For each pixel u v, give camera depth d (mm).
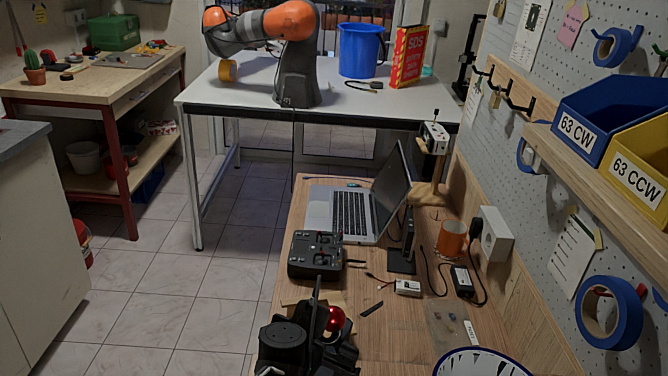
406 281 1144
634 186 375
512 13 1161
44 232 1586
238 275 2202
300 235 1239
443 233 1246
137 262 2233
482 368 733
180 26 2827
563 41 886
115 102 2033
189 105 1857
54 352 1735
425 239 1350
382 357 952
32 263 1533
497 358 720
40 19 2220
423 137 1509
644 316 617
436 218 1453
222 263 2273
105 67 2304
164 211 2651
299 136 3229
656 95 498
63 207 1691
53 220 1634
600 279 655
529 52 1037
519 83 1043
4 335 1420
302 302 603
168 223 2547
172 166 3159
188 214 2642
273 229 2569
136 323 1890
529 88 989
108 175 2350
